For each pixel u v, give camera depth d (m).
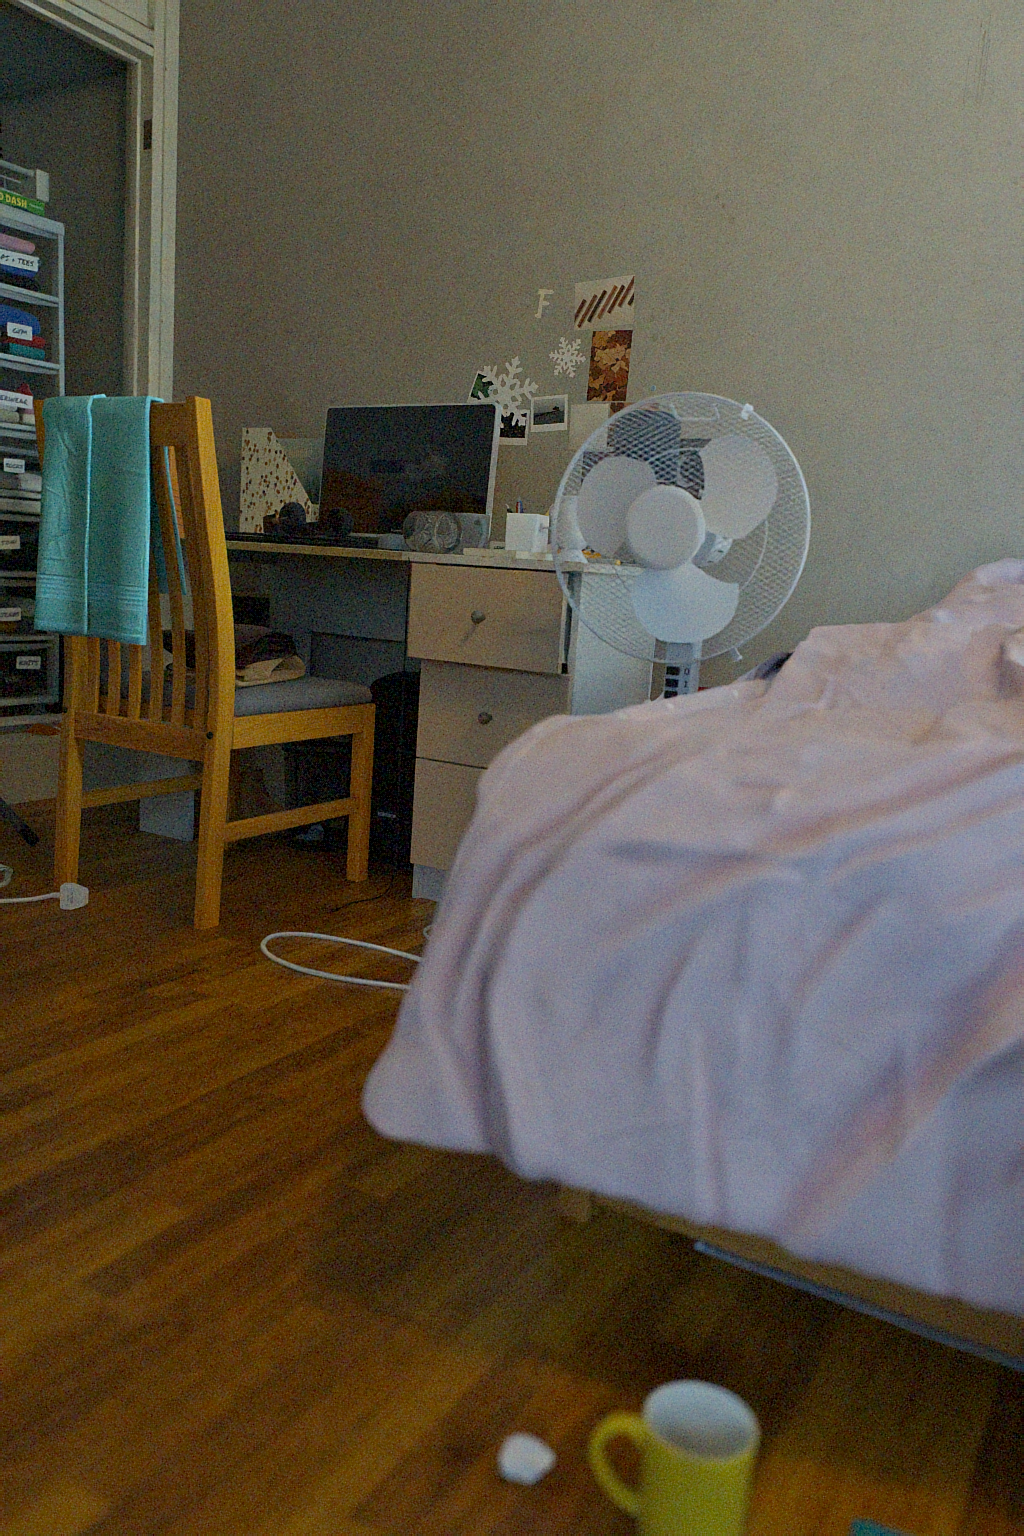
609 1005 1.043
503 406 2.768
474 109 2.724
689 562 1.889
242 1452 0.917
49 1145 1.362
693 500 1.783
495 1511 0.876
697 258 2.485
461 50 2.725
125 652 3.397
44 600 2.175
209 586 2.076
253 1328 1.064
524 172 2.674
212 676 2.121
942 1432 0.991
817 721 1.510
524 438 2.746
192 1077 1.562
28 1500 0.857
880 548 2.353
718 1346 1.083
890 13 2.237
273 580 3.126
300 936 2.171
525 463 2.754
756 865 1.017
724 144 2.429
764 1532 0.873
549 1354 1.056
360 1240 1.214
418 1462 0.919
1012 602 1.872
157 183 3.179
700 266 2.484
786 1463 0.944
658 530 1.809
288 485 2.985
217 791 2.149
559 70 2.603
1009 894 0.932
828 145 2.322
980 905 0.934
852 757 1.095
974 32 2.166
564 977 1.065
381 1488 0.890
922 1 2.206
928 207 2.239
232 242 3.146
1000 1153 0.904
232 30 3.069
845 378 2.353
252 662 2.344
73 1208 1.237
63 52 3.130
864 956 0.968
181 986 1.884
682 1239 1.255
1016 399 2.195
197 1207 1.254
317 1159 1.371
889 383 2.310
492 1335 1.077
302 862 2.700
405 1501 0.880
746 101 2.397
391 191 2.866
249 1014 1.789
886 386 2.314
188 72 3.163
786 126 2.360
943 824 0.975
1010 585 1.984
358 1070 1.618
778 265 2.398
